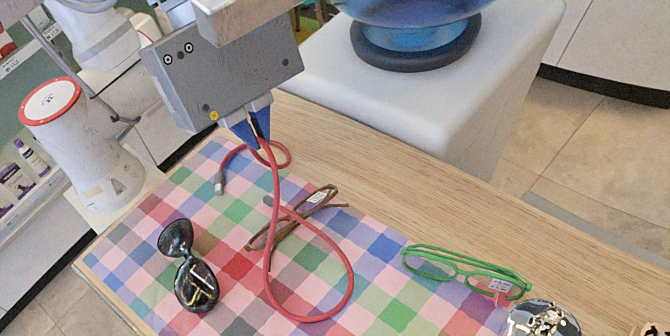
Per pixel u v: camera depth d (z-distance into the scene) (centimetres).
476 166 66.9
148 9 172.4
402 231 46.5
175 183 56.9
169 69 31.6
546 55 158.4
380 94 51.9
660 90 148.6
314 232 46.6
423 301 42.7
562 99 163.8
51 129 59.8
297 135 55.9
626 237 134.9
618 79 149.0
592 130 154.7
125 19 60.1
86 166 67.7
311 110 57.4
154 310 49.2
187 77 32.6
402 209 47.7
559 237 42.2
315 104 57.8
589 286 39.4
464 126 49.9
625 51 142.5
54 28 128.6
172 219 54.3
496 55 50.7
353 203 49.4
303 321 44.2
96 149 66.4
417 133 49.7
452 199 46.8
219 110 35.2
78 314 171.5
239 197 53.3
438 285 43.0
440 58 50.2
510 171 155.2
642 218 136.3
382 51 52.3
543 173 151.8
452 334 40.7
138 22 139.6
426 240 45.4
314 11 224.6
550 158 153.8
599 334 37.5
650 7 132.4
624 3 134.9
